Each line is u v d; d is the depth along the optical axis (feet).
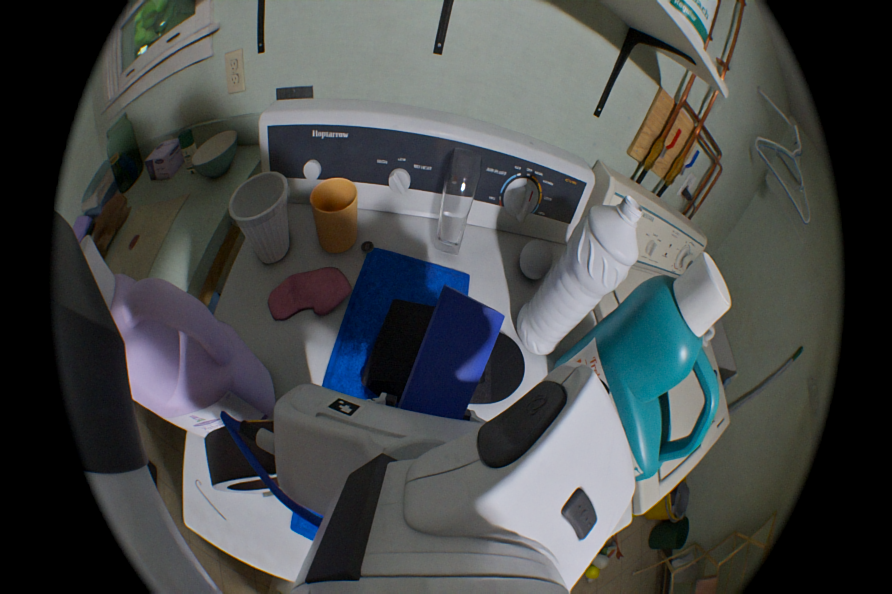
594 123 1.887
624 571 2.359
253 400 0.672
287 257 1.265
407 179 1.472
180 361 0.446
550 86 1.690
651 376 0.669
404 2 1.212
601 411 0.205
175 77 0.929
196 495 0.480
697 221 2.659
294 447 0.325
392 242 1.495
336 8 1.156
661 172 2.099
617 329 0.829
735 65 0.769
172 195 1.235
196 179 1.394
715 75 0.582
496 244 1.694
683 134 1.686
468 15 1.309
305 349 1.040
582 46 1.389
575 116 1.863
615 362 0.823
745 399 1.949
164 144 1.220
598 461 0.192
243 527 0.523
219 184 1.425
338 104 1.280
